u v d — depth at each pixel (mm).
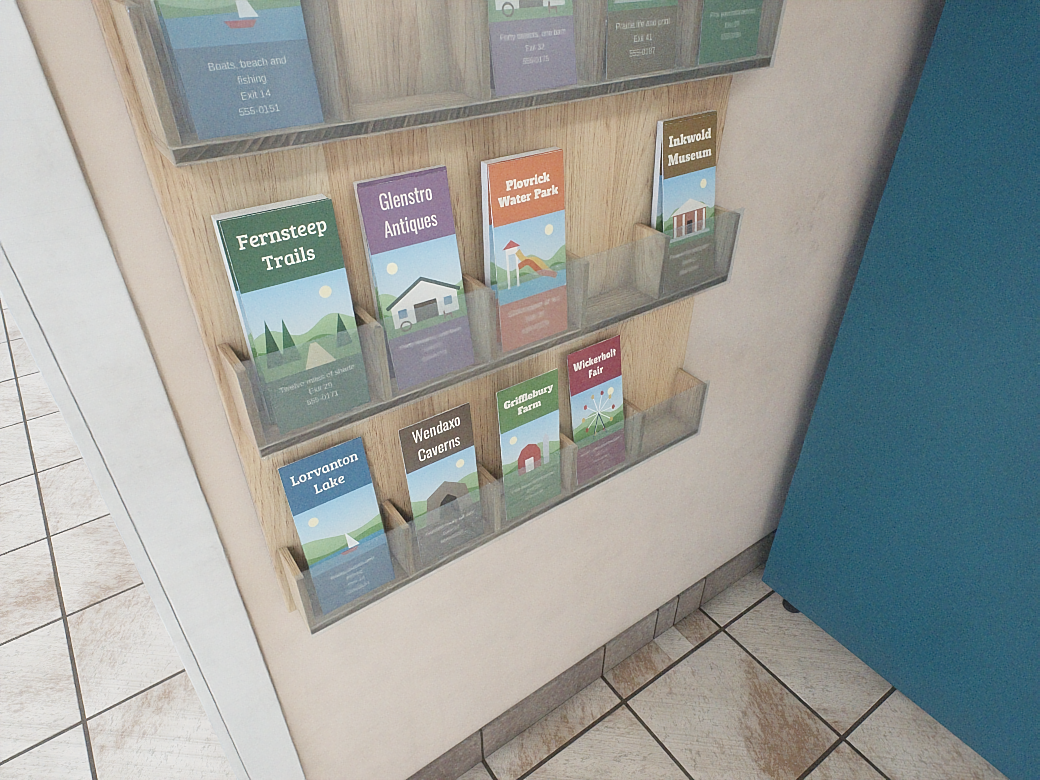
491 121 723
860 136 1176
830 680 1605
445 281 746
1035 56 945
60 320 579
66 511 2053
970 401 1169
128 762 1453
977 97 1015
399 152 679
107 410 637
